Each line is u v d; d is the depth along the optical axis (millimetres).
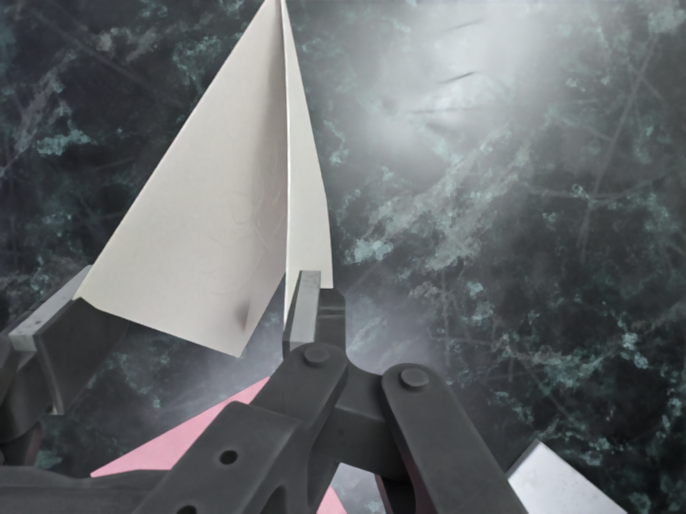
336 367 88
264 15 134
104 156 483
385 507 87
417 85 486
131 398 496
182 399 498
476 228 494
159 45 478
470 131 489
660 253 500
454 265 496
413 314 498
